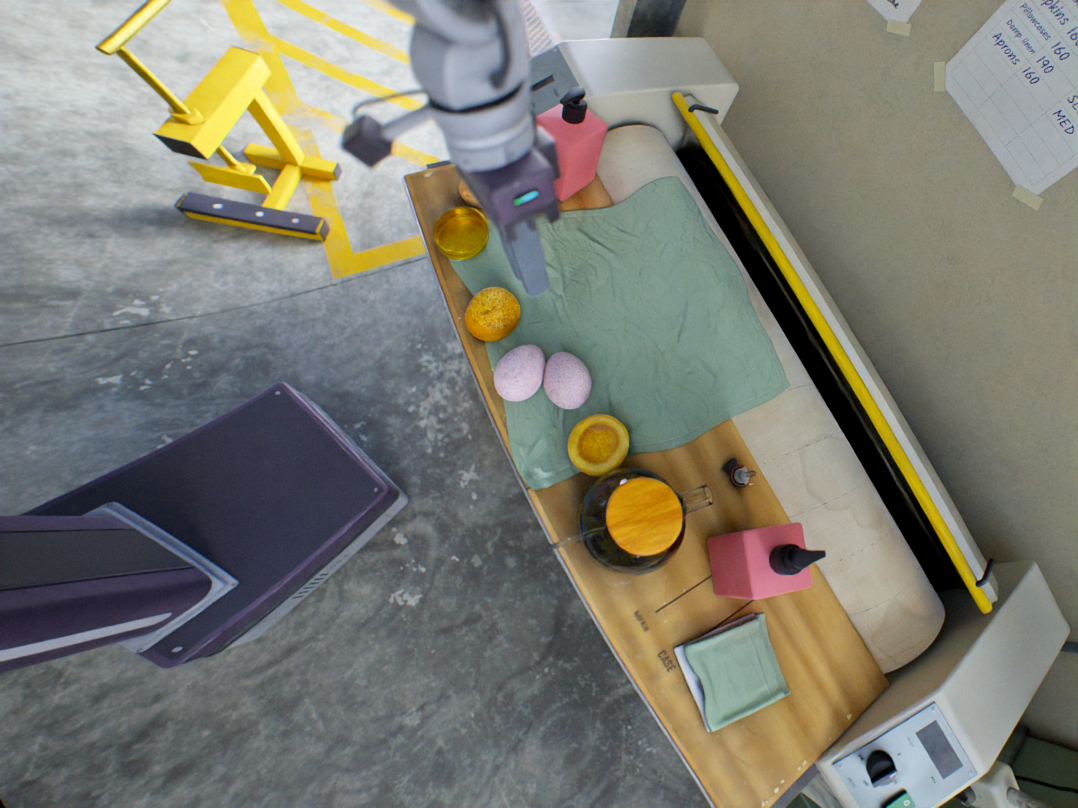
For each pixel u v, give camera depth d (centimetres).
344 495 95.2
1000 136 64.4
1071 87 54.3
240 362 112.5
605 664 126.3
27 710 83.0
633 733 121.3
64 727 83.8
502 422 57.9
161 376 105.2
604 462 57.2
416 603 111.2
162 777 85.5
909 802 55.3
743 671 57.1
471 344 59.6
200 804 86.0
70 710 84.6
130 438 99.5
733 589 55.6
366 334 129.9
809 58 84.2
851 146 85.5
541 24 210.0
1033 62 56.5
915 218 81.3
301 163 134.1
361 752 95.8
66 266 106.7
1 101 114.5
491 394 58.5
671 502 51.9
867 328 99.3
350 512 94.6
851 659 65.3
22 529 65.5
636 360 69.3
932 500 69.1
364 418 121.8
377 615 106.2
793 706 59.2
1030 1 53.5
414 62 25.0
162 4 93.0
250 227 124.4
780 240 78.8
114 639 69.3
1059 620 73.1
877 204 86.2
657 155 80.7
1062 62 53.9
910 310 89.4
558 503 57.4
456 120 26.6
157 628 75.3
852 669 64.7
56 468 94.2
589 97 72.8
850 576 68.2
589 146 67.4
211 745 88.6
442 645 110.2
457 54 23.7
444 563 118.2
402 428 125.9
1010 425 80.9
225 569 82.4
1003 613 68.5
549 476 58.0
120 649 88.7
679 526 51.2
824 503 69.9
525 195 31.2
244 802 87.8
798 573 53.8
